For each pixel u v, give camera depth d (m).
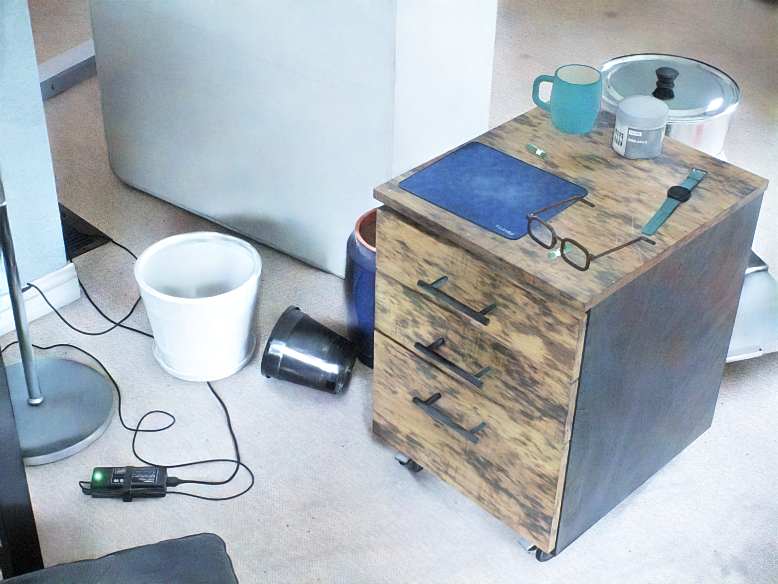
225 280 2.552
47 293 2.613
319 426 2.371
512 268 1.795
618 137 2.038
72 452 2.280
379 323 2.088
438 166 2.001
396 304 2.033
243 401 2.424
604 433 1.966
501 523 2.180
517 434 1.946
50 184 2.514
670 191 1.938
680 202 1.926
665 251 1.832
